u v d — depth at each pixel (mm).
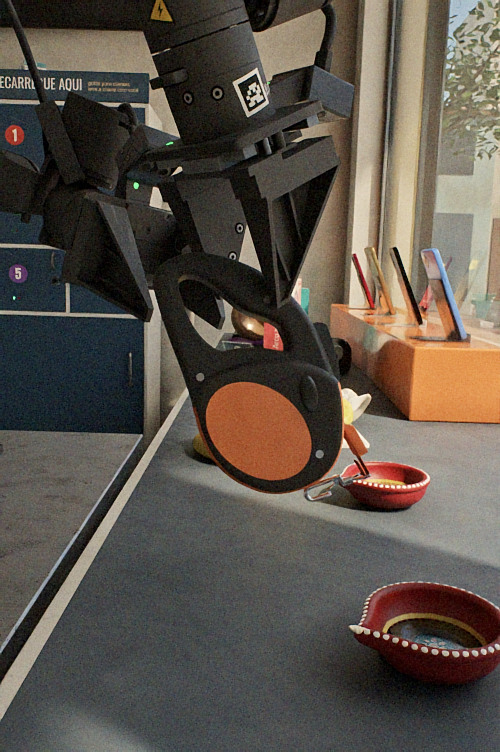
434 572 485
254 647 382
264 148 386
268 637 393
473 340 1077
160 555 500
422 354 961
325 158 409
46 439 850
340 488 666
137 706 328
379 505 601
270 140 417
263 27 420
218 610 422
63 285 2077
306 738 309
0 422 2147
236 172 383
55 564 499
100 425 2146
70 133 594
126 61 2239
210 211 462
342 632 401
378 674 360
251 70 392
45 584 471
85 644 380
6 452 787
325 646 386
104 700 332
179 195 446
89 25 2142
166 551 507
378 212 2163
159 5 369
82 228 516
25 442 833
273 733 312
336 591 452
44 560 505
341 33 2219
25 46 586
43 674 351
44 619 406
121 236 503
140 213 554
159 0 367
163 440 828
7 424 2148
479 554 519
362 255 2185
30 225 2049
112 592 441
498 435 908
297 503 620
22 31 588
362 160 2138
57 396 2132
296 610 425
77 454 788
